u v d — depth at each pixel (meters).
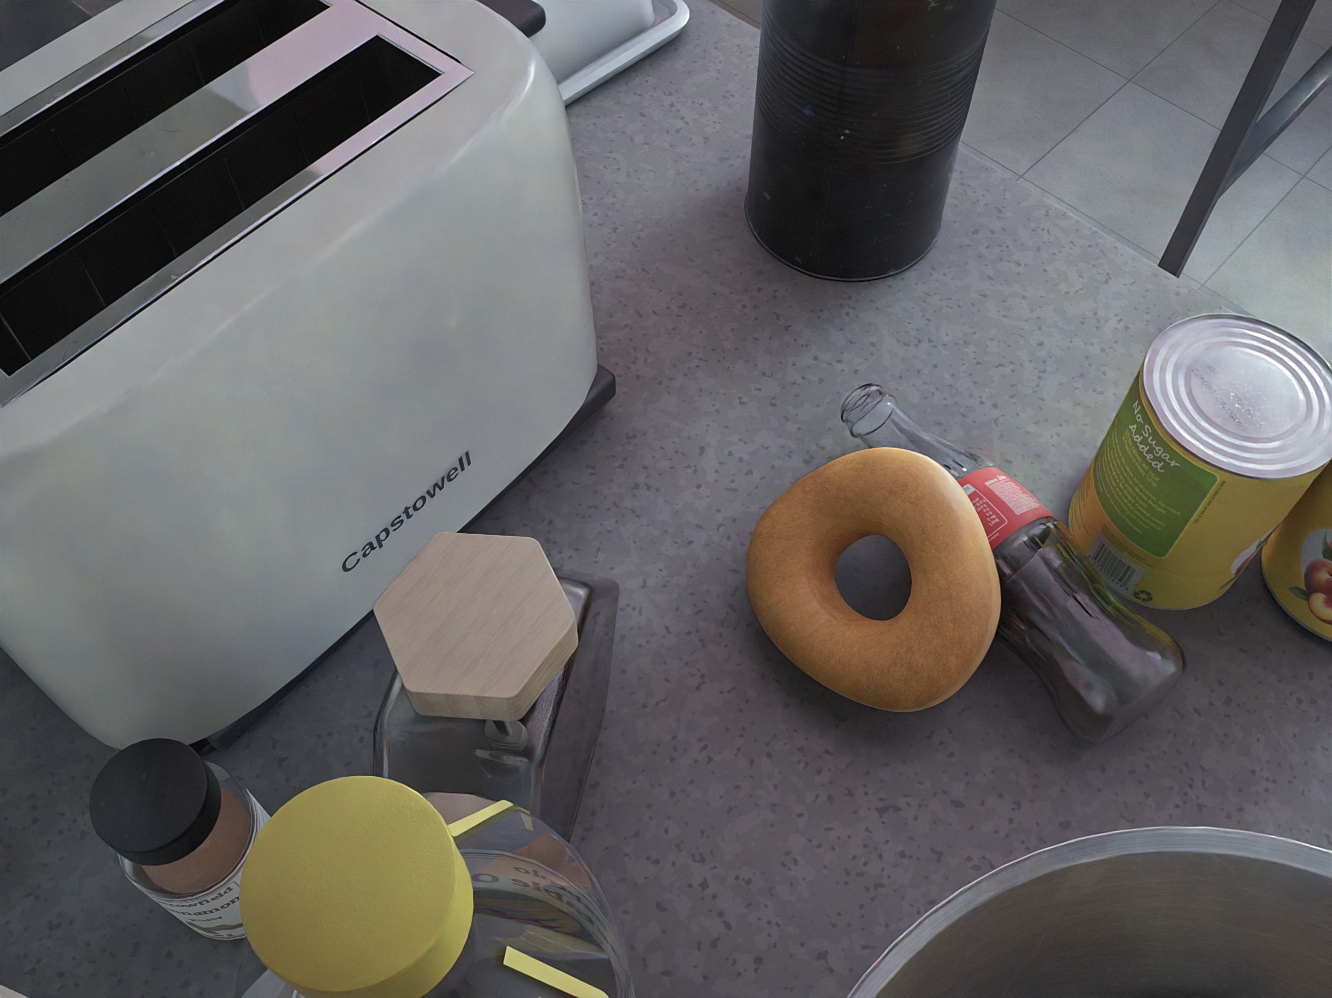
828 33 0.497
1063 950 0.375
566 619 0.360
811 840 0.460
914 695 0.449
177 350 0.341
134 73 0.415
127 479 0.345
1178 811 0.466
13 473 0.324
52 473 0.329
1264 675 0.497
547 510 0.537
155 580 0.377
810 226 0.586
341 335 0.380
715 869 0.454
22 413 0.329
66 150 0.411
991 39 2.136
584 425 0.562
